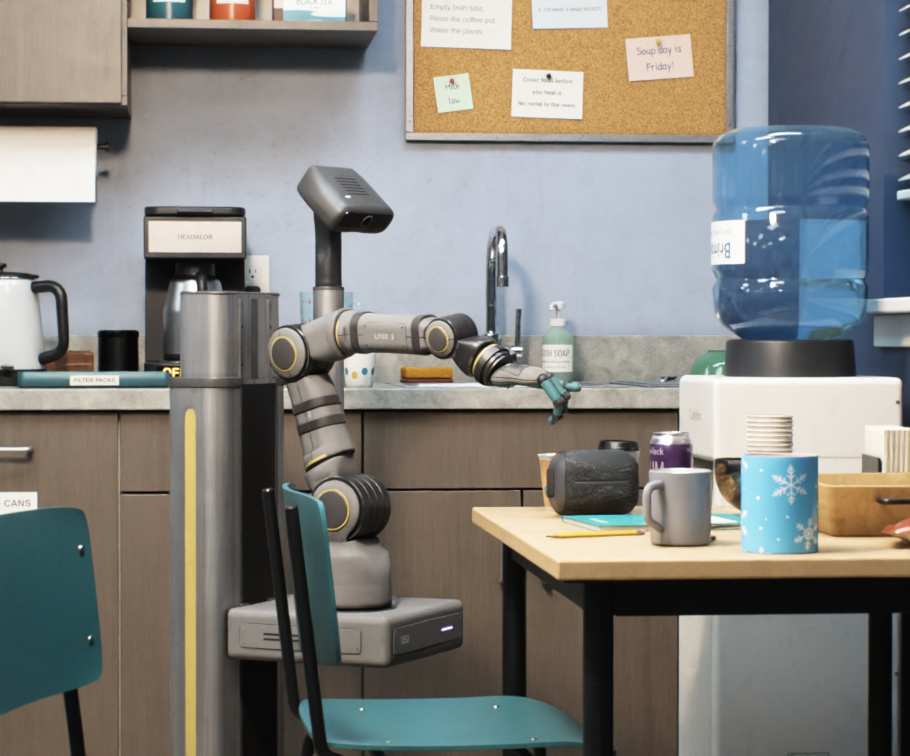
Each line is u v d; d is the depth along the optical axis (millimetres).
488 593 4667
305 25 4894
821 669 4092
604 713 3036
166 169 5185
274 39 5053
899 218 4436
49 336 5137
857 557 3026
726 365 4214
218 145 5196
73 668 3114
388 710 3659
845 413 4089
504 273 4955
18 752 4578
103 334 5009
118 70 4836
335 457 3912
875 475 3612
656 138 5271
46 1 4818
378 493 3921
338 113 5222
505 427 4665
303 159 5215
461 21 5225
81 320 5171
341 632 3831
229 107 5197
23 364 4838
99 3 4829
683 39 5278
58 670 3080
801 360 4120
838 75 4742
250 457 3987
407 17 5209
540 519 3639
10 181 4922
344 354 3903
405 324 3796
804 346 4121
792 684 4088
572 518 3538
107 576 4589
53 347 5139
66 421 4576
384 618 3808
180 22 4867
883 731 3897
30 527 3048
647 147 5295
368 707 3674
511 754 3834
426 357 5223
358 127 5227
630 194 5293
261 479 4021
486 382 3717
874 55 4491
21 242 5155
